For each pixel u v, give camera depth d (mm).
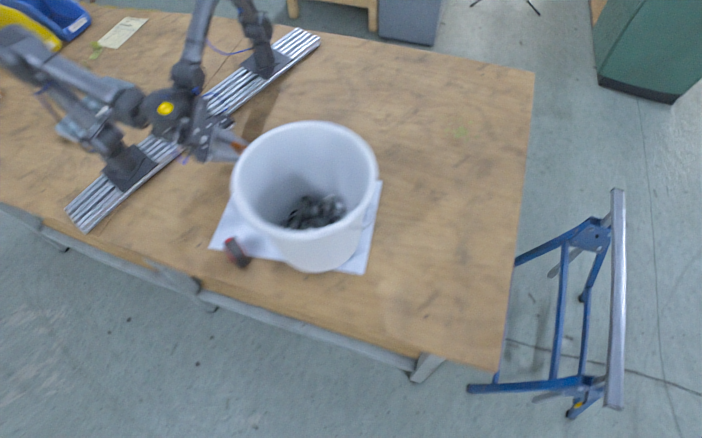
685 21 2036
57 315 1784
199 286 1592
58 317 1779
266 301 1543
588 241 1351
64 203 1091
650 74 2297
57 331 1742
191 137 791
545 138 2276
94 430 1516
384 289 930
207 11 925
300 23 2938
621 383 908
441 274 946
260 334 1730
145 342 1720
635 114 2379
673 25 2056
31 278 1892
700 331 1657
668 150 2218
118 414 1549
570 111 2389
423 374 1389
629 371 1576
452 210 1040
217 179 1117
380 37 2807
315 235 700
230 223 1038
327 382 1619
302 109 1255
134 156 1119
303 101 1273
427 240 995
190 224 1041
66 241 1731
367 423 1533
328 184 1001
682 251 1864
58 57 764
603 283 1799
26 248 1987
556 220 1987
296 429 1528
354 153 840
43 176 1150
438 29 2852
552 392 1263
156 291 1849
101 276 1894
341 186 983
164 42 1479
